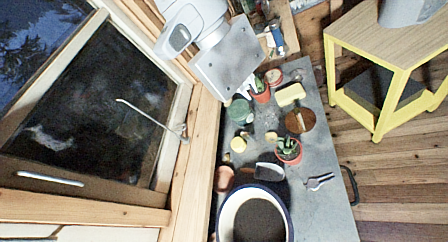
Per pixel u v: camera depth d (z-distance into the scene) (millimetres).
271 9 1150
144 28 582
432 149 964
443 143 955
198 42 260
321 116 549
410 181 945
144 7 558
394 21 671
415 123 1057
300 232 431
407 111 983
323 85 1488
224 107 790
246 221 492
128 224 401
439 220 832
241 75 304
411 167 970
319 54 1593
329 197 437
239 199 508
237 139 619
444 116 1007
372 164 1062
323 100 1421
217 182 610
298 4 1235
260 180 544
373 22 744
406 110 987
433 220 841
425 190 902
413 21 646
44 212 289
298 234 431
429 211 861
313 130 539
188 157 595
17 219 263
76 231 341
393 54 636
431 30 612
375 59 690
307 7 1327
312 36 1451
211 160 541
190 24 218
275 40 831
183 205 506
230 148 661
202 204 477
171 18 225
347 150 1163
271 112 650
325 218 420
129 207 411
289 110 616
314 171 482
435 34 599
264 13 1074
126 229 423
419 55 591
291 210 463
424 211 869
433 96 956
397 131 1081
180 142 656
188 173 556
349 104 1158
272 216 468
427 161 951
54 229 315
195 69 270
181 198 522
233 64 289
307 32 1424
